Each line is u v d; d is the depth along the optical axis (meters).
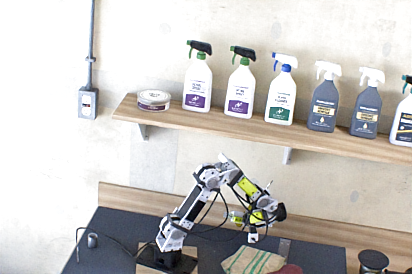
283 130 2.430
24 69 2.625
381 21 2.334
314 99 2.411
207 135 2.627
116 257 2.492
